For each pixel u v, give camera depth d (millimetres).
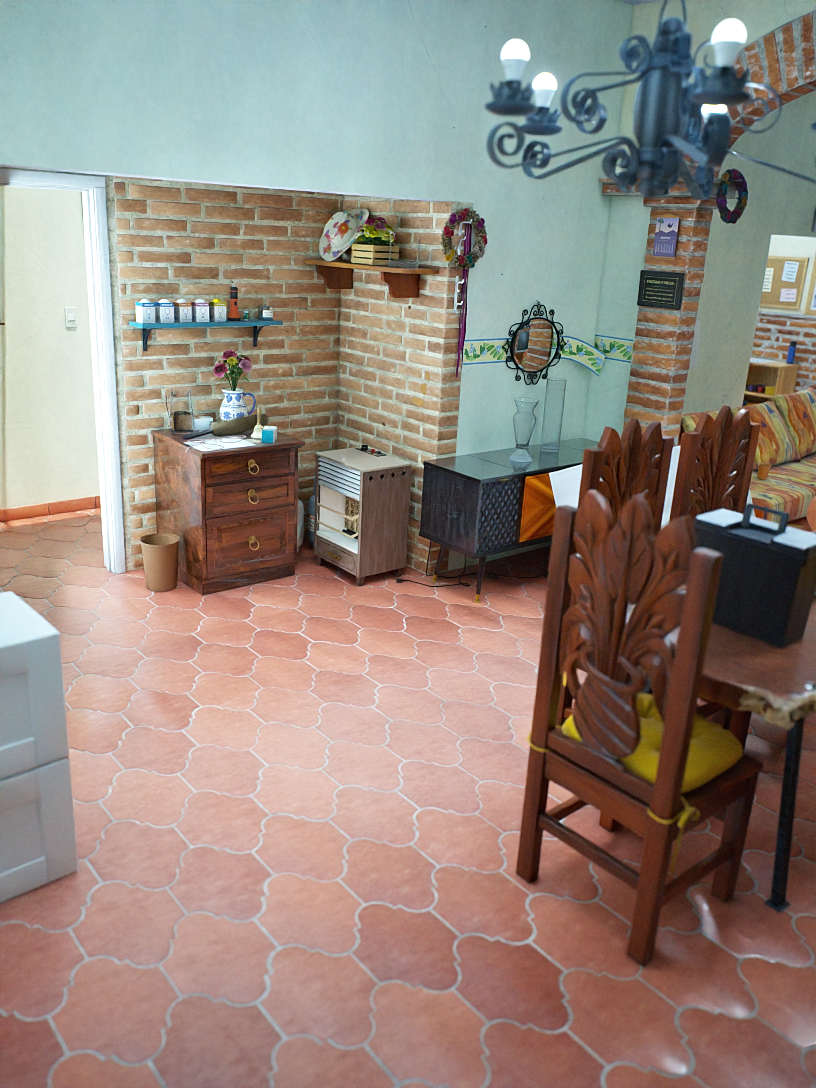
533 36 4449
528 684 3886
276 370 5130
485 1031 2178
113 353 4508
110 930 2426
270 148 3757
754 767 2503
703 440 3420
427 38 4077
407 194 4248
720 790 2391
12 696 2360
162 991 2243
